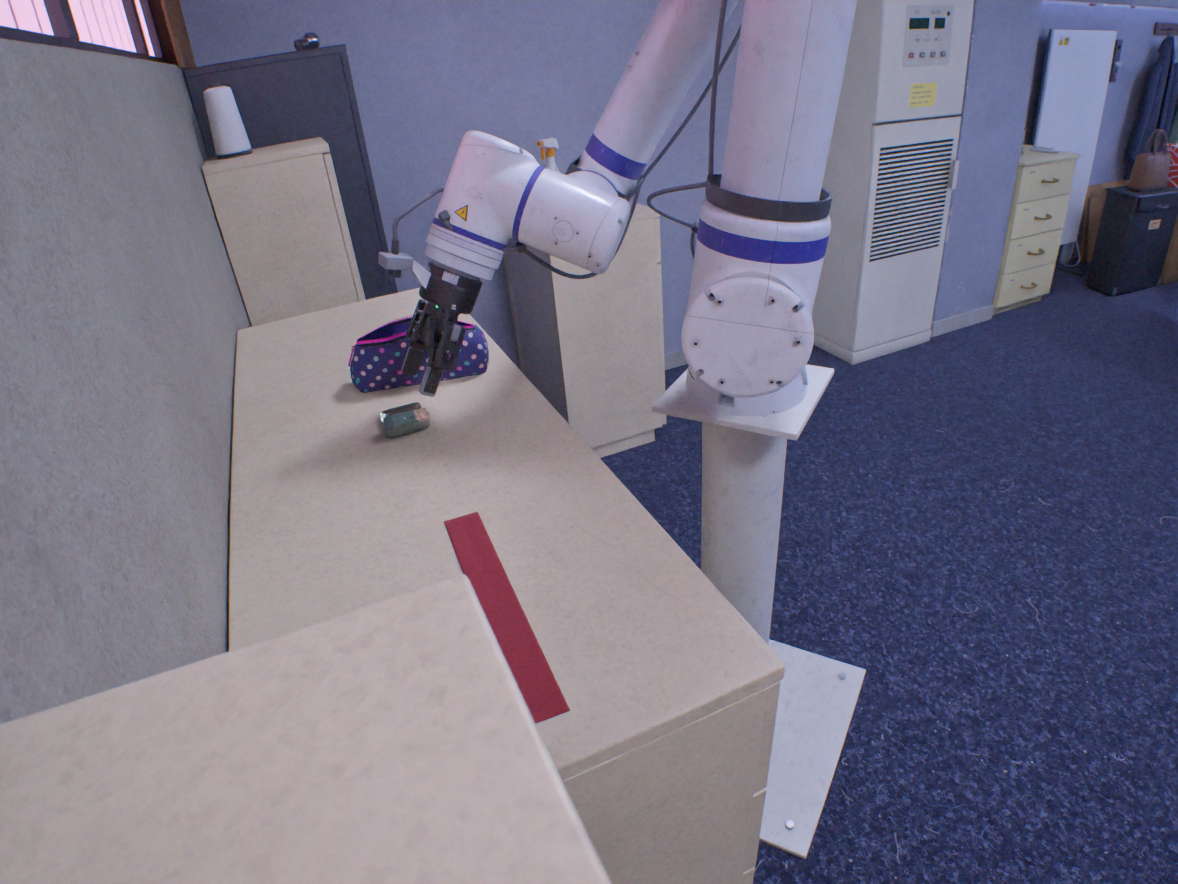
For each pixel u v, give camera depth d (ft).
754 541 4.029
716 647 1.935
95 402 1.593
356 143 6.144
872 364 10.179
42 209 1.535
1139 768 4.422
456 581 0.856
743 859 2.389
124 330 2.000
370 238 6.589
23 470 1.132
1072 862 3.962
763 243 2.471
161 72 4.109
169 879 0.545
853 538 6.910
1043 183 10.309
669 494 7.840
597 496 2.609
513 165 2.722
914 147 8.828
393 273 2.813
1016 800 4.388
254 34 6.543
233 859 0.561
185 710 0.707
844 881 4.100
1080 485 7.255
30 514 1.113
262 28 6.547
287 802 0.609
